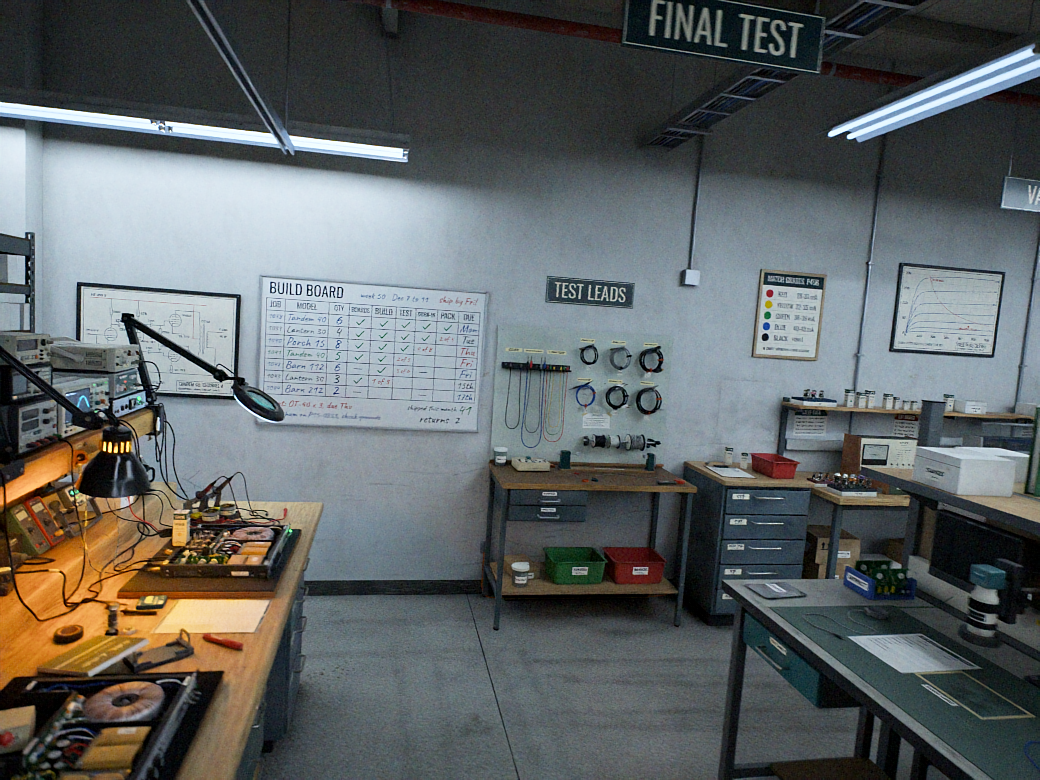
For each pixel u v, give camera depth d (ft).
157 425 9.396
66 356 8.118
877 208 15.109
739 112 14.360
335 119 12.889
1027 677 6.135
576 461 14.450
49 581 6.214
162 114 10.489
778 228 14.813
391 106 11.286
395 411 13.668
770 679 11.653
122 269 12.489
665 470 14.548
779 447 15.268
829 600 7.771
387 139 11.266
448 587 14.296
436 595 14.222
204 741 4.514
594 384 14.338
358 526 13.816
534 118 13.579
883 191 15.185
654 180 14.177
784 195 14.754
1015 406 16.428
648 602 14.622
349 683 10.618
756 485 13.261
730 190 14.512
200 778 4.160
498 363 13.906
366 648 11.765
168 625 6.082
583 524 14.720
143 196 12.422
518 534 14.470
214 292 12.775
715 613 13.483
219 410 13.072
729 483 13.148
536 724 9.869
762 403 15.201
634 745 9.528
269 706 8.737
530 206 13.756
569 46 13.553
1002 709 5.608
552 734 9.654
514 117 13.504
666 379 14.627
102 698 4.558
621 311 14.355
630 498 14.858
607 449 14.551
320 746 9.035
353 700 10.160
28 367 6.268
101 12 11.978
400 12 12.896
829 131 11.767
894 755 8.763
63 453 6.835
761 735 9.980
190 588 6.702
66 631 5.804
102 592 6.673
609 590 13.189
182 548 7.408
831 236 15.068
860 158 14.993
